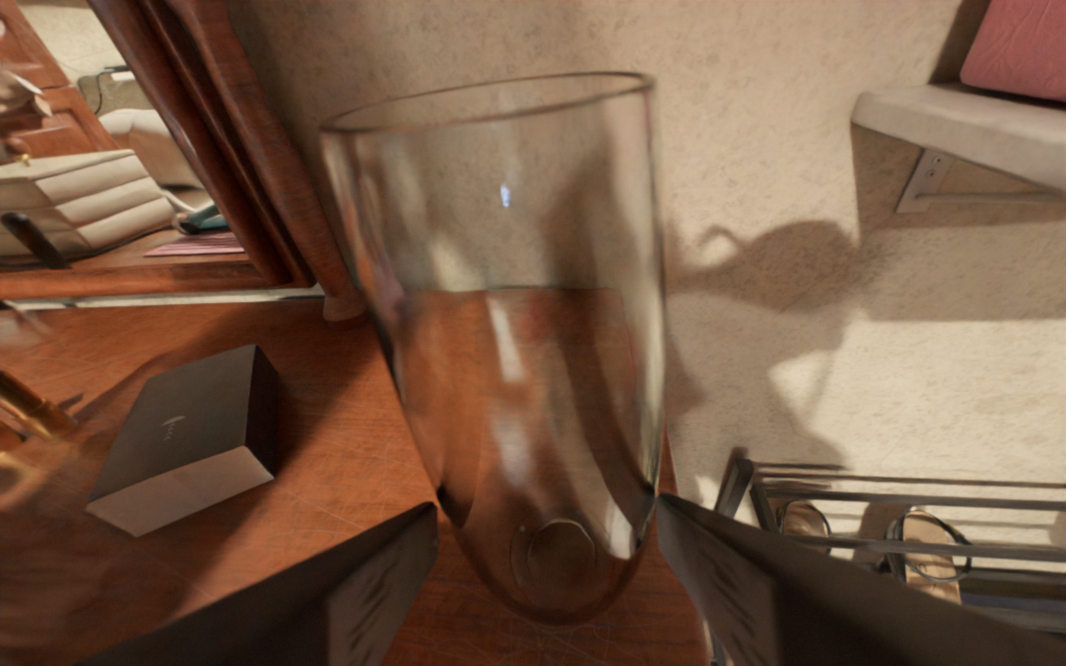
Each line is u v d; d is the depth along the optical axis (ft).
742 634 0.217
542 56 0.912
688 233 1.137
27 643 0.578
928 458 1.621
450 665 0.505
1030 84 0.616
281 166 0.914
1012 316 1.184
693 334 1.362
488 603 0.556
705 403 1.568
